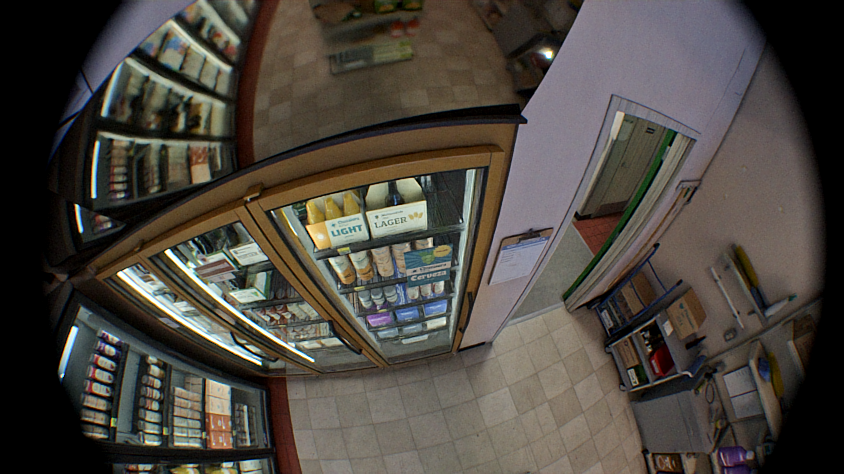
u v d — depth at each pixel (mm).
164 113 130
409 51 233
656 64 319
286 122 281
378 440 1488
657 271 1515
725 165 640
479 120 403
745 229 558
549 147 537
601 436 1313
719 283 785
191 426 617
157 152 169
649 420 1082
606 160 2178
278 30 139
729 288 711
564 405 1596
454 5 173
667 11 174
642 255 1647
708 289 922
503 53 258
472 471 1305
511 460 1338
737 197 593
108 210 163
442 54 249
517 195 653
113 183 133
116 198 162
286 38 153
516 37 228
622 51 310
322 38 175
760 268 438
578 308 2190
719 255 812
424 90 314
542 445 1388
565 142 531
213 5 68
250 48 140
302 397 1663
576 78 382
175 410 558
